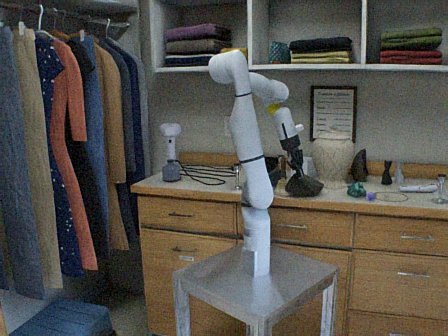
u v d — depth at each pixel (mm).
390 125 1990
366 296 1667
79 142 1824
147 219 1938
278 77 2121
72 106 1677
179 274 1421
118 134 1907
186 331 1489
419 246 1551
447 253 1520
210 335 1970
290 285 1332
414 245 1557
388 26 1889
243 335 1907
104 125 1944
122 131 1916
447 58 1833
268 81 1419
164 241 1933
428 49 1715
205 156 2323
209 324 1957
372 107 2000
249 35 1807
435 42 1578
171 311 2015
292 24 2037
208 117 2297
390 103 1967
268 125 2195
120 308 2509
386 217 1571
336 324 1739
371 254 1622
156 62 2002
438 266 1542
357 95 2011
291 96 2121
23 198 1459
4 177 1471
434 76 1870
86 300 2536
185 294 1450
